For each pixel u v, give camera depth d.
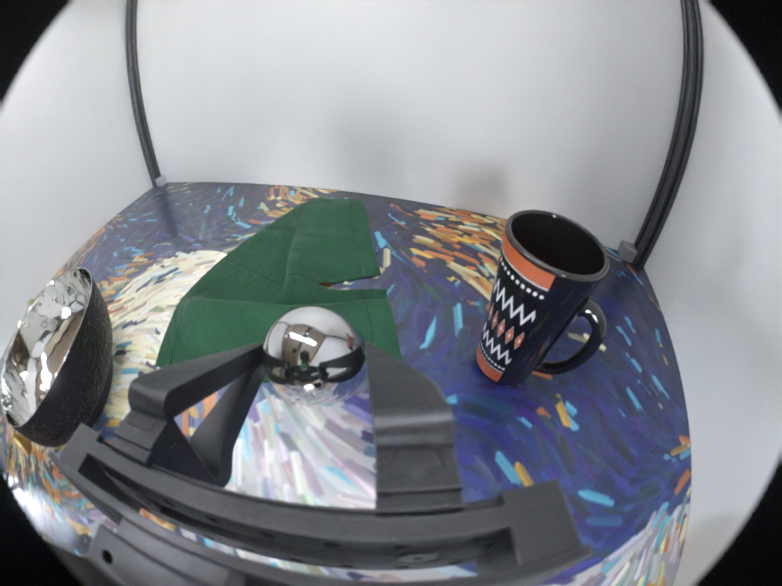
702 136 0.198
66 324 0.251
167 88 0.478
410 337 0.314
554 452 0.212
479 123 0.398
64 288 0.241
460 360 0.292
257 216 0.502
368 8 0.309
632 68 0.231
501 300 0.210
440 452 0.064
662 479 0.157
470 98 0.376
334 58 0.384
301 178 0.571
